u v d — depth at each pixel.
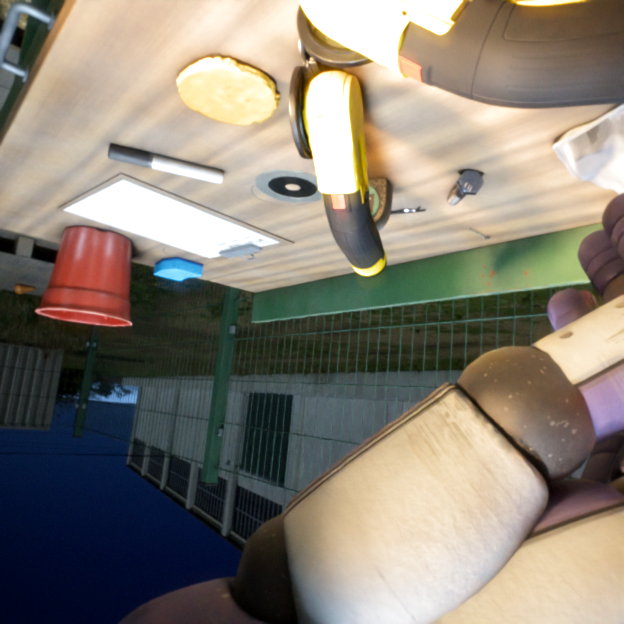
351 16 0.267
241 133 0.558
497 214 0.708
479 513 0.078
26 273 3.133
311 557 0.082
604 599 0.078
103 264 0.920
